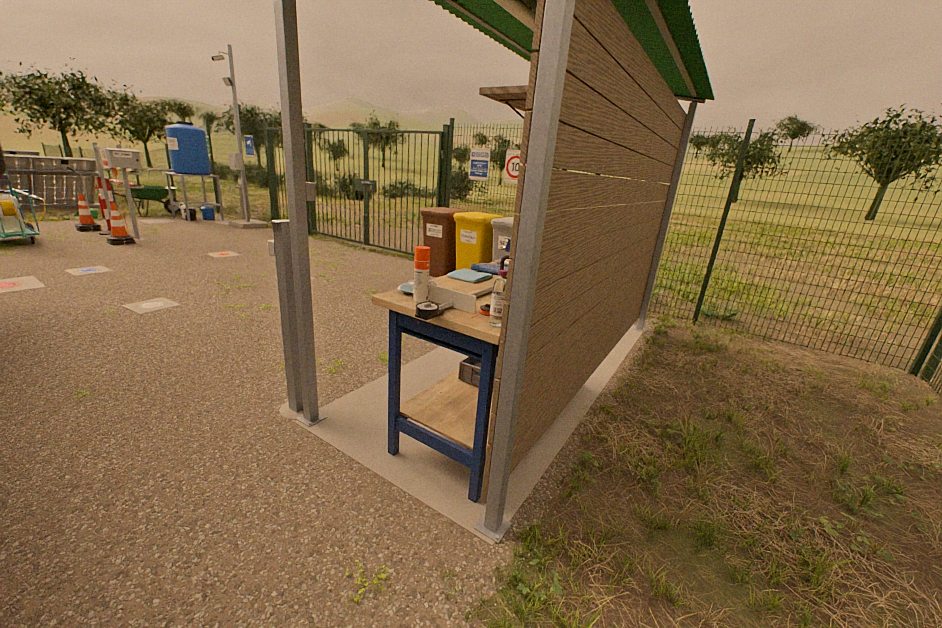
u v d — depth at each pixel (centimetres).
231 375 264.8
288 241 199.7
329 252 639.3
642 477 198.9
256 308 383.1
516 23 256.6
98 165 634.5
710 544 167.4
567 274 177.2
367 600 135.2
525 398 171.5
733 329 417.7
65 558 140.2
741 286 583.4
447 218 500.9
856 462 227.8
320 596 135.2
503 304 134.2
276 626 125.4
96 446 193.2
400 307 167.1
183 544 148.9
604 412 257.6
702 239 1116.1
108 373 255.2
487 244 494.5
